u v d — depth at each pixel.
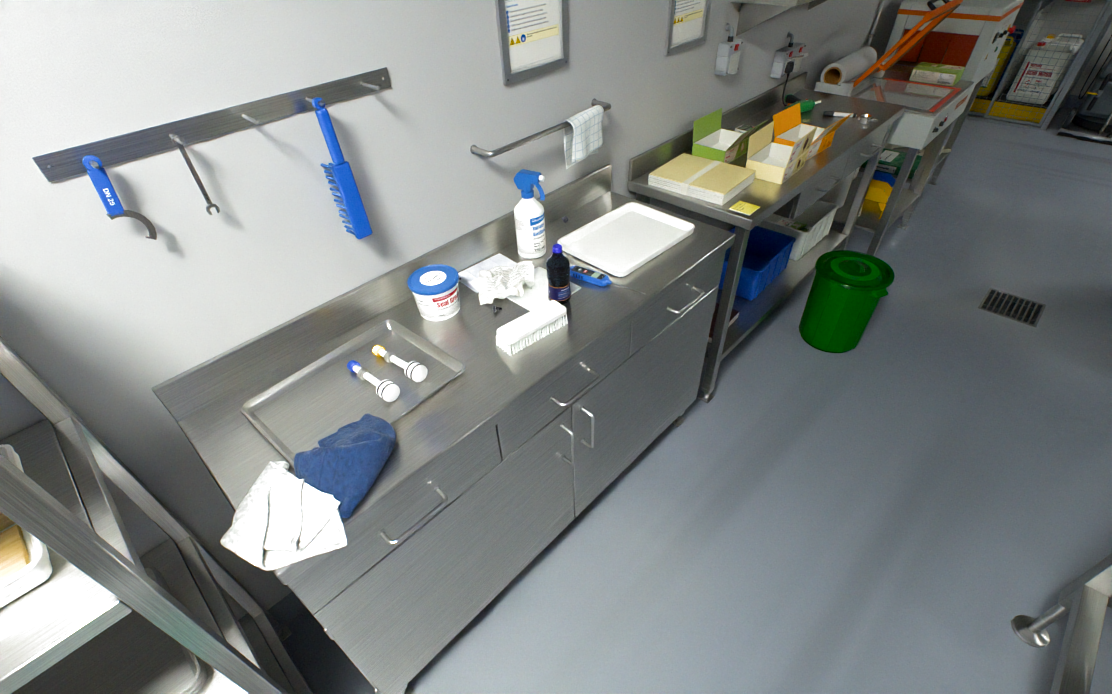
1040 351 2.464
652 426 1.929
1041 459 2.021
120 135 0.881
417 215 1.383
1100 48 4.538
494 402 1.148
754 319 2.365
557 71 1.510
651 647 1.589
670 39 1.794
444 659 1.592
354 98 1.134
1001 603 1.636
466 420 1.112
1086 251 3.069
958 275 2.951
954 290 2.849
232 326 1.161
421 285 1.330
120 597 0.700
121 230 0.943
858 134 2.211
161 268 1.014
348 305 1.328
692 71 1.987
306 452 0.987
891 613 1.629
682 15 1.794
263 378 1.242
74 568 0.743
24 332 0.908
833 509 1.905
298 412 1.151
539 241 1.555
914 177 3.312
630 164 1.932
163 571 1.195
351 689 1.543
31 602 0.708
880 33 3.234
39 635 0.675
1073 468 1.984
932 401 2.266
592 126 1.580
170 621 0.774
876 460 2.054
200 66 0.921
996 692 1.461
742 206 1.773
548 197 1.687
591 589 1.730
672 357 1.771
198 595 1.149
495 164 1.497
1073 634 1.273
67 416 0.969
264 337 1.204
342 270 1.296
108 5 0.807
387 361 1.240
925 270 3.003
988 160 4.069
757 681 1.509
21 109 0.790
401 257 1.405
